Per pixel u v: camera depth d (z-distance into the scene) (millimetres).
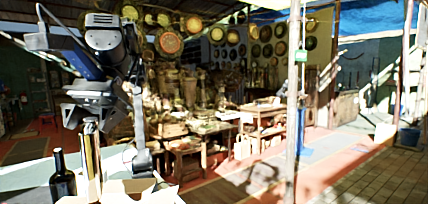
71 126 376
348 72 7163
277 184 2409
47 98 7299
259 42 6024
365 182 2403
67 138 4534
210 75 8108
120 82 406
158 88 4213
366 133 4329
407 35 3325
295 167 2836
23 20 6650
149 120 2916
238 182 2477
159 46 3743
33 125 5946
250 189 2319
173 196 407
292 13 1551
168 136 2632
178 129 2713
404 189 2240
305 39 4865
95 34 351
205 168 2563
